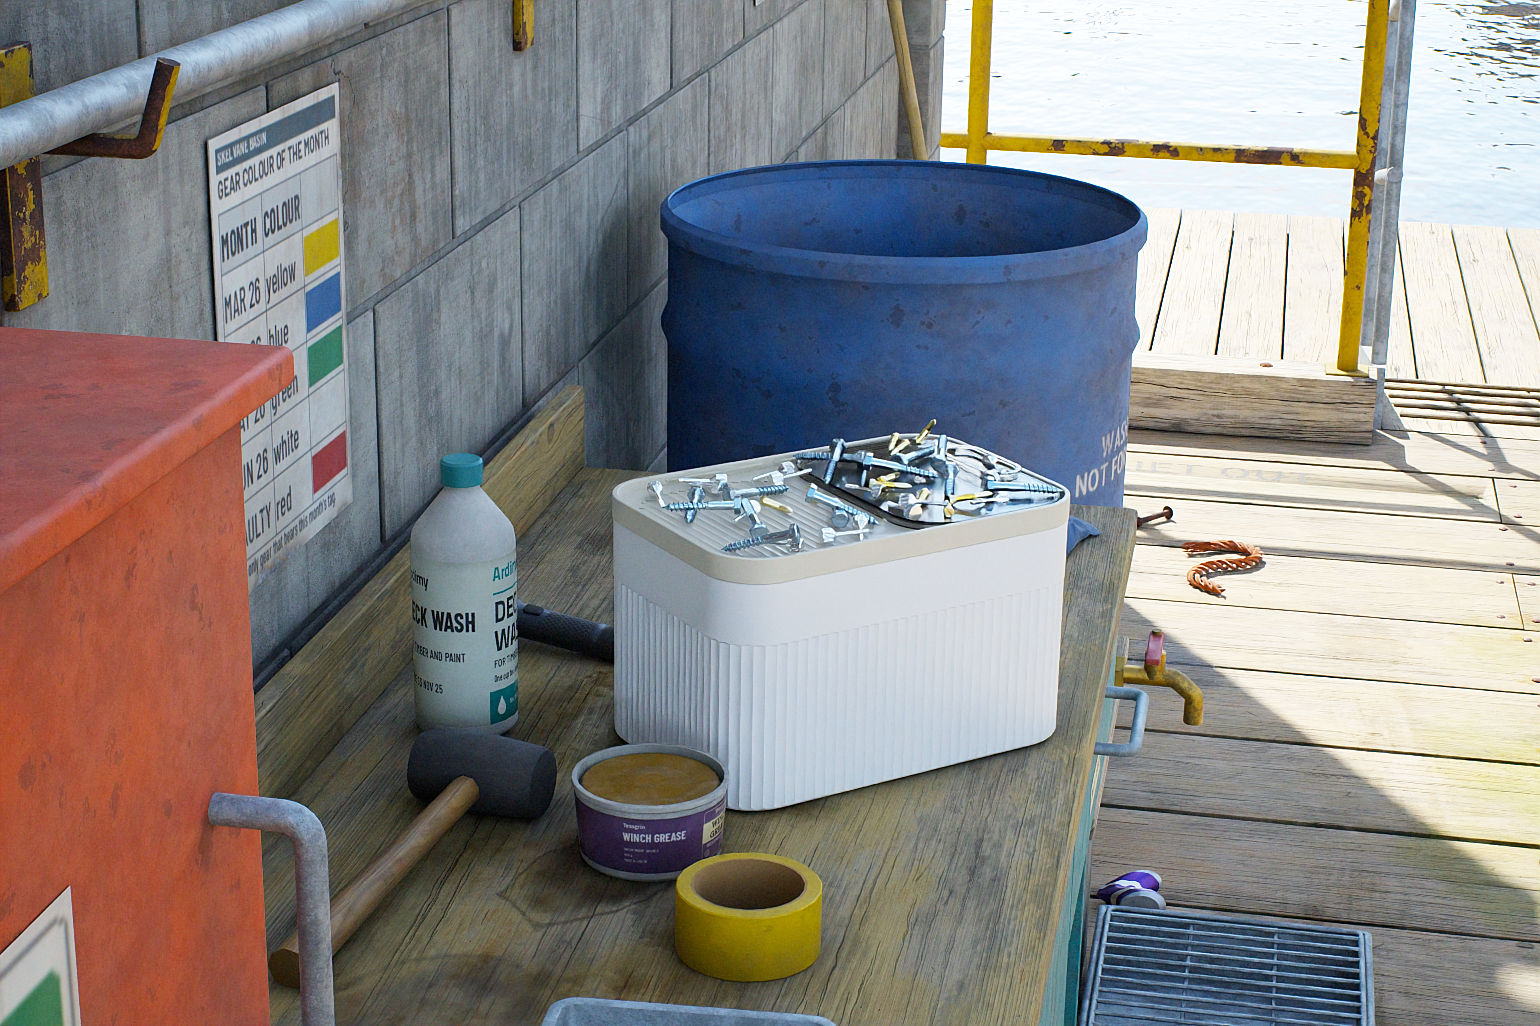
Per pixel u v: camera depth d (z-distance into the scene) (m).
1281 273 9.100
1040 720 2.126
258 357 1.087
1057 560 2.089
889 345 2.845
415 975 1.756
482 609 2.081
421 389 2.435
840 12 4.554
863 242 3.359
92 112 1.559
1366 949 3.427
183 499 1.051
